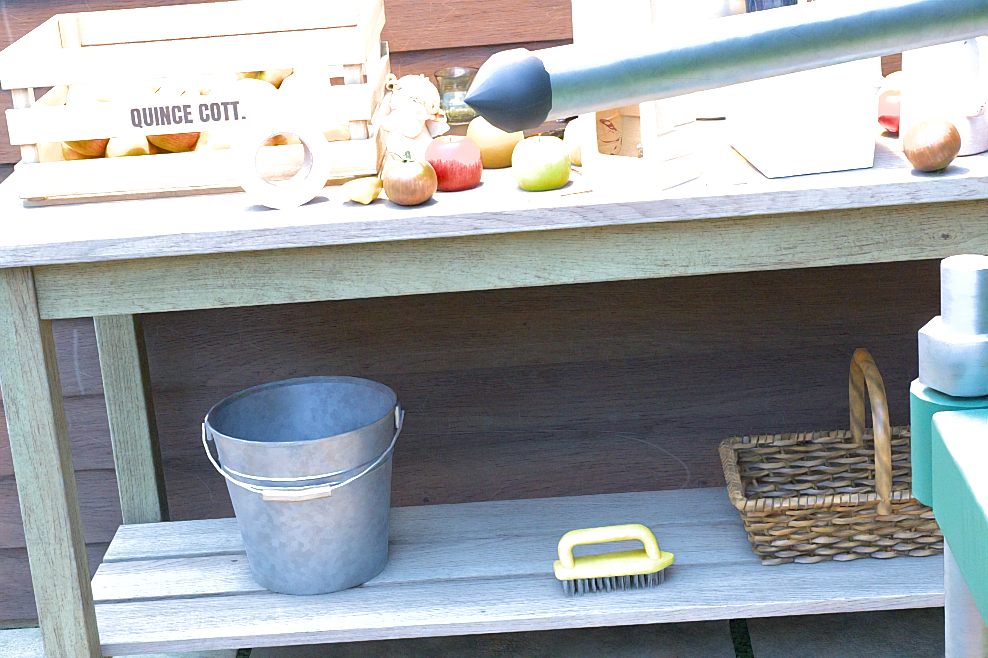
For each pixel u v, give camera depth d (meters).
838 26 0.563
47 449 2.500
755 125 2.383
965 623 0.911
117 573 2.868
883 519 2.670
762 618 3.057
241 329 3.076
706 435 3.110
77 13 2.787
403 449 3.132
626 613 2.619
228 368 3.092
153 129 2.513
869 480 2.870
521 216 2.360
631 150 2.495
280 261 2.426
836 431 2.873
